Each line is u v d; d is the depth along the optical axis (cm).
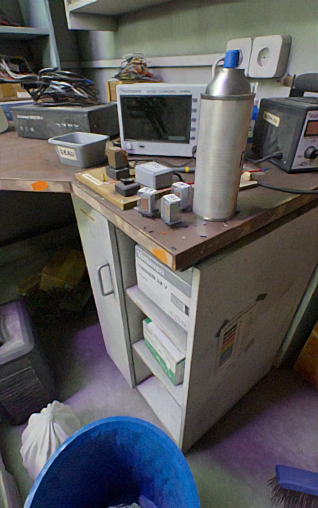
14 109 82.3
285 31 64.9
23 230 174.0
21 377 83.9
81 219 71.7
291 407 99.3
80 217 71.7
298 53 64.4
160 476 64.8
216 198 36.4
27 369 83.5
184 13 85.4
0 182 56.4
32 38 123.4
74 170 59.0
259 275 54.1
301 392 103.7
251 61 69.8
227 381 78.0
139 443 62.4
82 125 75.9
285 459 86.2
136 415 98.1
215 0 75.9
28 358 81.4
